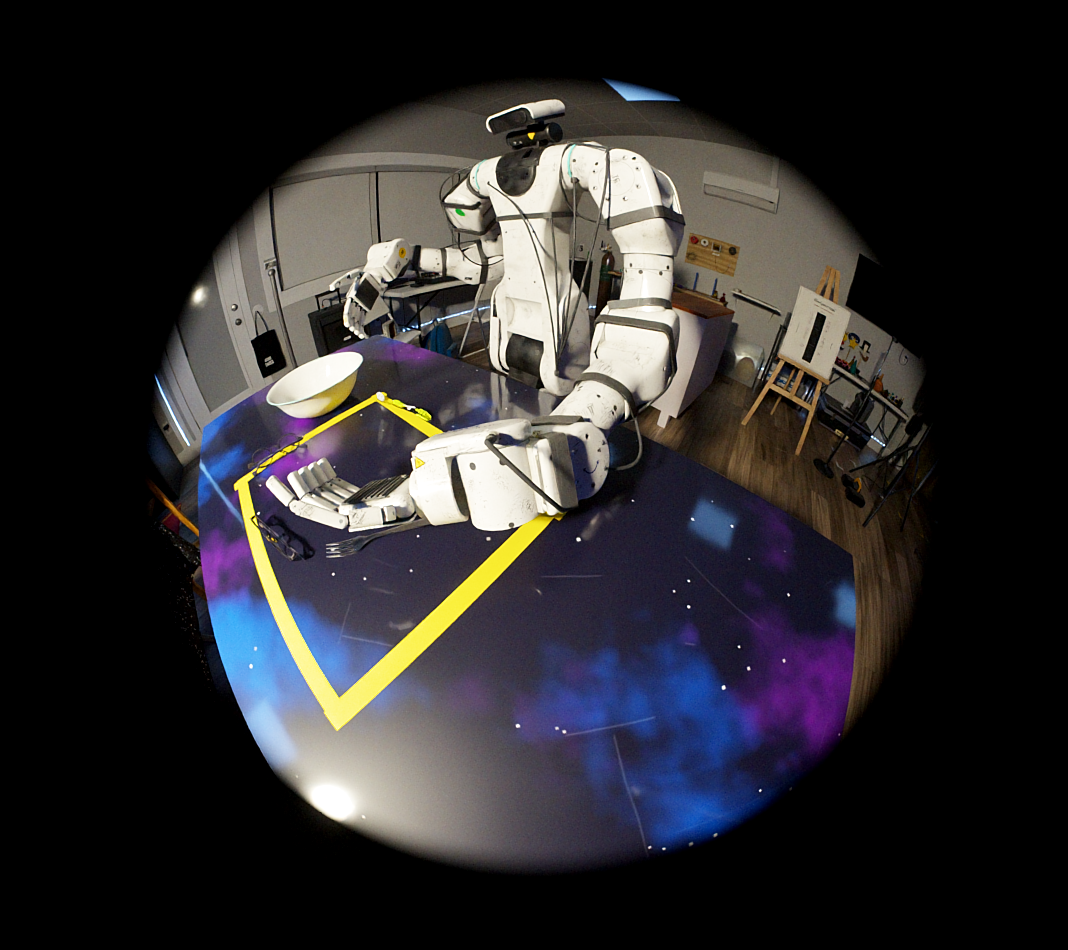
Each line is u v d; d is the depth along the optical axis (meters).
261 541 0.318
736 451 1.849
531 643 0.280
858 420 2.072
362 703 0.207
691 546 0.377
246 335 1.519
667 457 0.514
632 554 0.366
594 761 0.191
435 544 0.359
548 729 0.215
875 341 1.728
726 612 0.303
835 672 0.213
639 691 0.243
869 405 1.882
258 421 0.547
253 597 0.255
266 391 0.671
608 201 0.312
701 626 0.293
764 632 0.278
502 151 2.234
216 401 1.515
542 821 0.143
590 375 0.382
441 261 0.691
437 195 2.200
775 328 2.624
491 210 0.564
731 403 2.409
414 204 2.095
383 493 0.267
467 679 0.246
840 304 1.862
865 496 1.607
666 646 0.278
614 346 0.435
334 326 1.741
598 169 0.281
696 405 2.277
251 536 0.320
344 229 1.736
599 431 0.321
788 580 0.330
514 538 0.375
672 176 2.200
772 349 2.759
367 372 0.723
